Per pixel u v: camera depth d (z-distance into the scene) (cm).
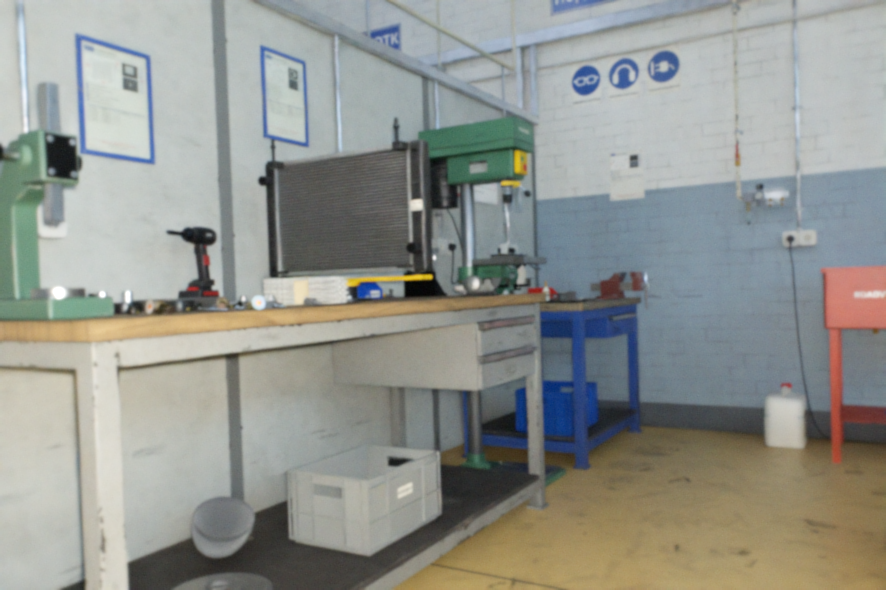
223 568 202.4
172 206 229.9
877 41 382.7
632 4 445.9
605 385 463.0
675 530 261.9
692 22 428.7
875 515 271.3
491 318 256.6
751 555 236.1
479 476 291.0
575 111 466.5
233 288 251.0
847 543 244.0
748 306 418.8
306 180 244.7
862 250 389.4
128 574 200.5
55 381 196.0
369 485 207.8
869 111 385.6
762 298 414.9
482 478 287.8
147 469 220.3
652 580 218.9
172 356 139.2
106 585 126.0
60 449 196.9
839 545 242.5
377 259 231.3
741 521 269.3
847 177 391.7
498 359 255.9
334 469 238.5
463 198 345.0
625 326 412.8
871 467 338.5
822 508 281.4
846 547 240.5
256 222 261.3
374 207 231.5
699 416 434.7
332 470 237.6
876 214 385.6
